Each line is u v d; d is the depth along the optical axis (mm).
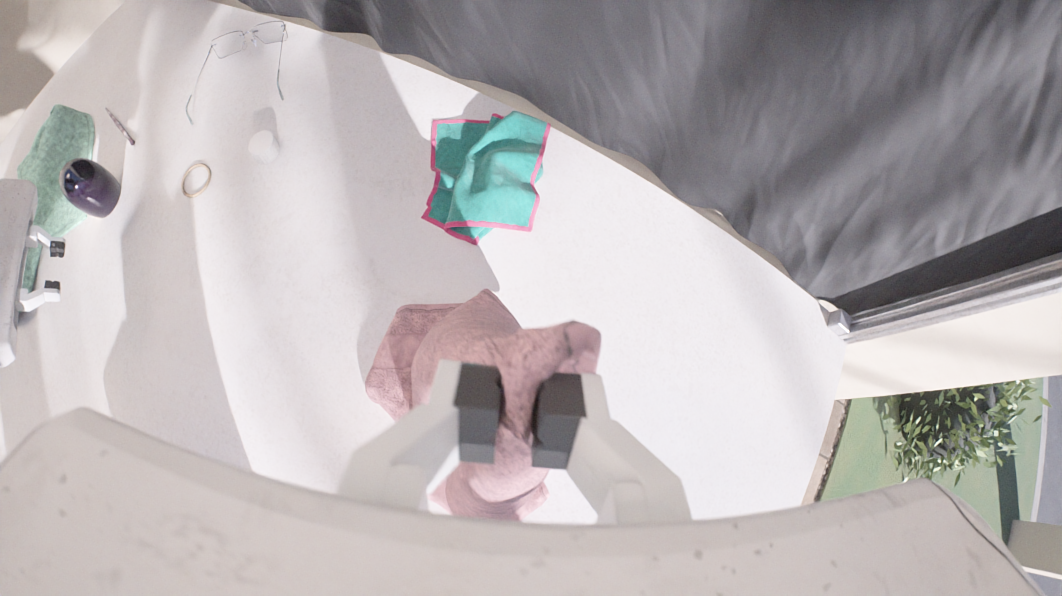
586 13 337
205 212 408
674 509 63
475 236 441
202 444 352
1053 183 160
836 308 572
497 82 501
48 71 538
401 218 450
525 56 440
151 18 449
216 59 454
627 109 436
